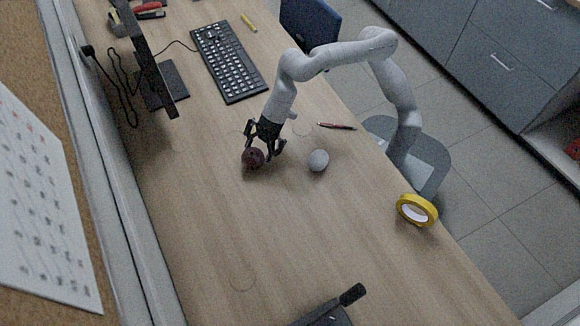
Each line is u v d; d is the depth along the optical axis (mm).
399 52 2457
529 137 1957
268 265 1003
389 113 2191
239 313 940
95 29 1539
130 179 1079
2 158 384
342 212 1078
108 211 717
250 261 1010
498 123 2130
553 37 1591
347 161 1168
